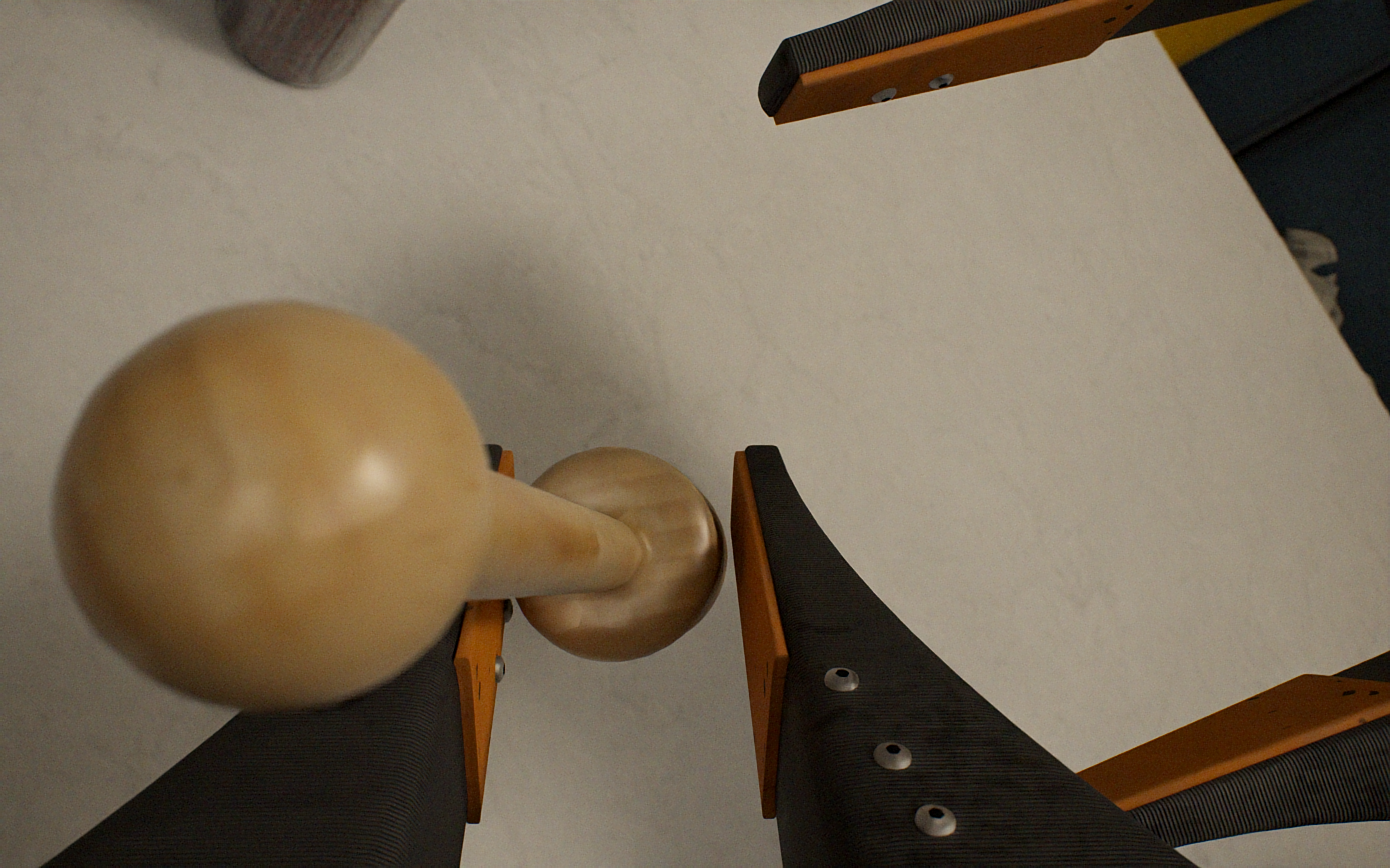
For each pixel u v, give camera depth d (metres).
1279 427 0.907
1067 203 0.823
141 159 0.446
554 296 0.540
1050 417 0.737
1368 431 0.996
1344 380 0.998
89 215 0.429
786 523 0.113
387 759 0.080
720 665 0.534
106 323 0.421
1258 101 1.651
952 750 0.083
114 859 0.071
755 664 0.108
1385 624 0.913
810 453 0.606
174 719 0.396
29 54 0.433
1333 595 0.879
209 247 0.451
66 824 0.369
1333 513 0.917
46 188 0.423
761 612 0.103
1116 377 0.794
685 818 0.499
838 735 0.084
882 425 0.644
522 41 0.574
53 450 0.399
